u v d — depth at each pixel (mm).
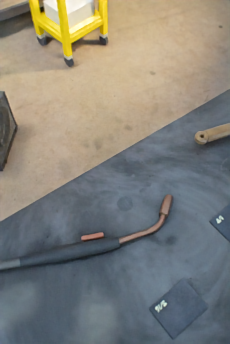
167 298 719
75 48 2337
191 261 768
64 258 726
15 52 2276
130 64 2296
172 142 931
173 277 747
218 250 785
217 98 1025
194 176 881
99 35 2421
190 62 2347
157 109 2113
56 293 713
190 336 690
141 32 2470
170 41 2442
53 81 2169
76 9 2044
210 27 2554
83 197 829
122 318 698
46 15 2138
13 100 2068
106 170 872
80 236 779
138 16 2560
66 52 2133
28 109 2042
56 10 2025
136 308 709
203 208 837
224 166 903
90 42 2378
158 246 780
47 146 1919
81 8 2068
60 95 2115
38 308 696
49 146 1920
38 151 1898
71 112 2053
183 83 2241
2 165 1794
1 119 1718
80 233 782
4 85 2124
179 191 856
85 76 2211
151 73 2267
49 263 743
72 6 2055
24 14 2479
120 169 876
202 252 780
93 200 827
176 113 2108
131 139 1984
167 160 900
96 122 2029
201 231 806
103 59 2302
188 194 853
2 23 2413
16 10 2188
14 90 2109
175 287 732
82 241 759
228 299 732
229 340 691
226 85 2260
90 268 744
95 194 835
